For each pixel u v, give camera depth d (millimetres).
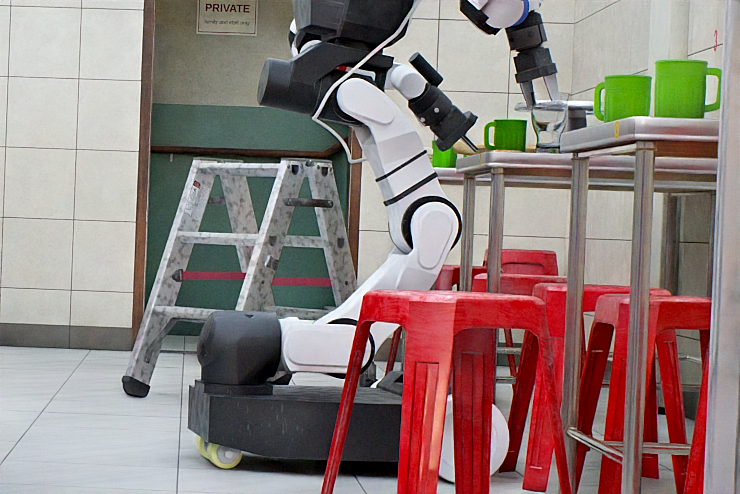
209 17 9987
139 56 8638
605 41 7877
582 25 8361
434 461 3378
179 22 10001
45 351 8453
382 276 4681
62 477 4339
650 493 4439
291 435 4501
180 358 8324
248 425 4524
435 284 6625
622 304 3732
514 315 3455
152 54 8634
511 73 8557
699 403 3058
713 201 5952
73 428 5370
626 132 3187
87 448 4908
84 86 8652
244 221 6667
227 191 6622
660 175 4827
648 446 3453
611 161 4645
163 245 10026
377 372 7934
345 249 6415
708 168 4632
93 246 8663
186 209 6490
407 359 3427
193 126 10008
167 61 10008
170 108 10012
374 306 3552
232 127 9998
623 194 7442
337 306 6434
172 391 6672
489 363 3719
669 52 6553
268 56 9982
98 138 8653
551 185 6118
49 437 5125
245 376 4624
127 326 8662
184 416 5817
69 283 8672
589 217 8061
